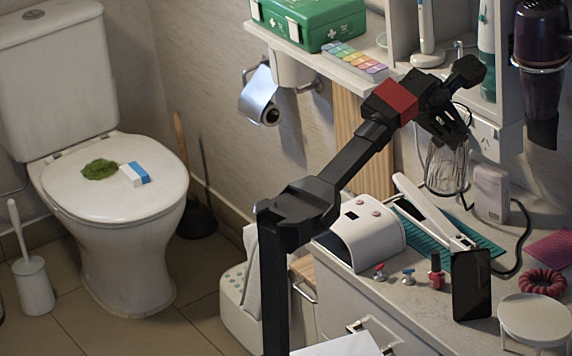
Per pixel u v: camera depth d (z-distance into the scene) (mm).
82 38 3599
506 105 2158
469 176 2598
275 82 3043
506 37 2091
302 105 3244
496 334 2159
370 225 2361
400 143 2894
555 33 1996
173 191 3372
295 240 1822
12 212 3544
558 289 2210
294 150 3386
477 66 2052
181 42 3767
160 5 3796
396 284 2312
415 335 2251
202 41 3632
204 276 3772
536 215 2451
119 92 3955
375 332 2387
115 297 3633
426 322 2208
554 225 2415
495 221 2442
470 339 2156
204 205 3964
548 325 2039
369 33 2680
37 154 3681
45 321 3669
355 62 2516
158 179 3428
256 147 3591
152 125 4075
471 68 2046
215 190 3988
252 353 3424
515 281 2279
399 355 2337
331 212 1843
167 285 3669
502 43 2091
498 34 2085
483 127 2257
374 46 2624
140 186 3406
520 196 2514
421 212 2416
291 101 3289
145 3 3877
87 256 3659
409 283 2303
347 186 3117
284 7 2644
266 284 1879
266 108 3222
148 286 3607
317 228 1838
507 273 2293
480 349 2130
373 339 2255
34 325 3658
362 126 1939
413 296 2276
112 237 3349
